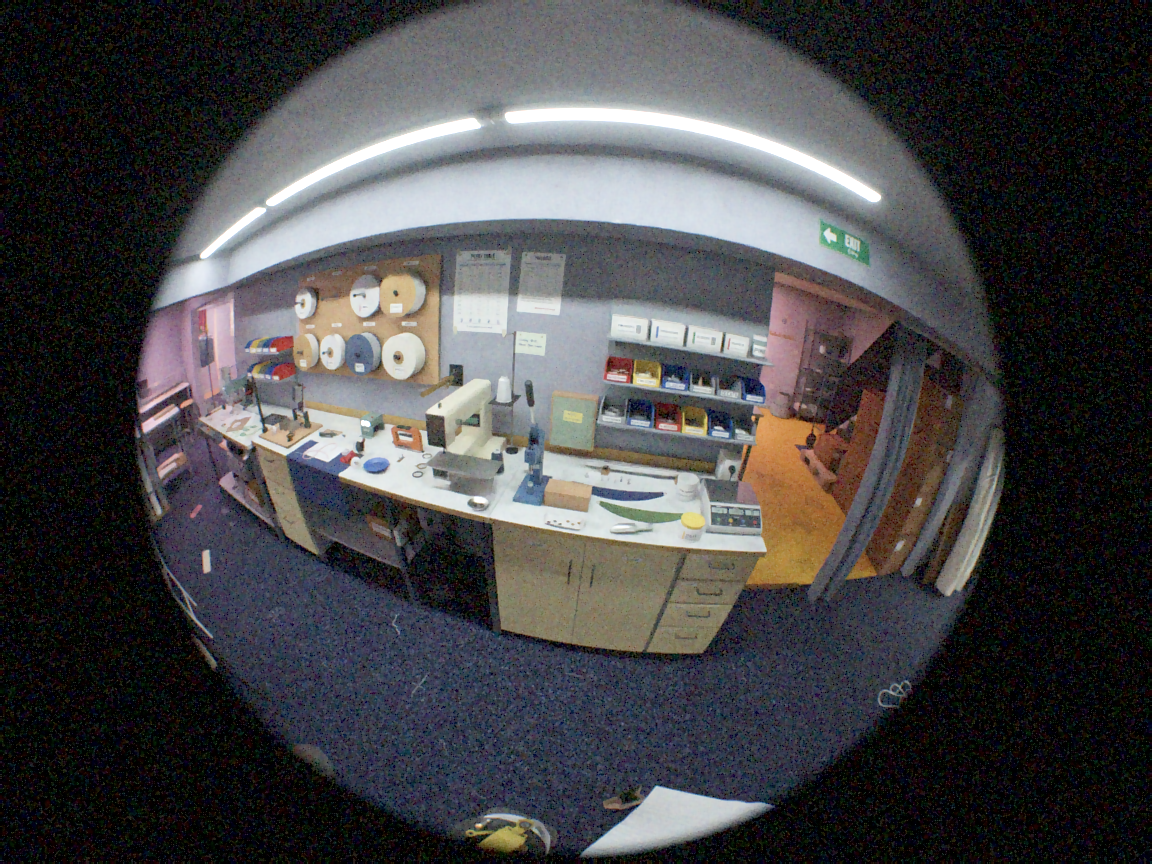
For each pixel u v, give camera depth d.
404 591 1.903
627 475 1.748
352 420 2.056
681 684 1.434
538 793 0.784
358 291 1.714
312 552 1.972
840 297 4.061
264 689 0.755
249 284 1.918
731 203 1.003
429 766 0.819
